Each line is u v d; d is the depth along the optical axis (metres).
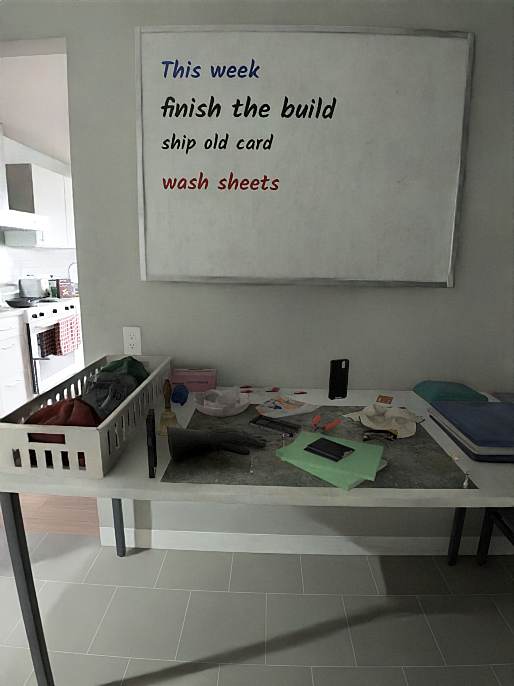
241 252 1.487
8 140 3.612
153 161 1.422
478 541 1.746
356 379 1.595
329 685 1.191
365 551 1.768
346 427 1.230
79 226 1.489
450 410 1.226
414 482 0.922
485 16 1.295
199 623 1.410
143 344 1.585
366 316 1.539
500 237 1.460
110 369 1.373
